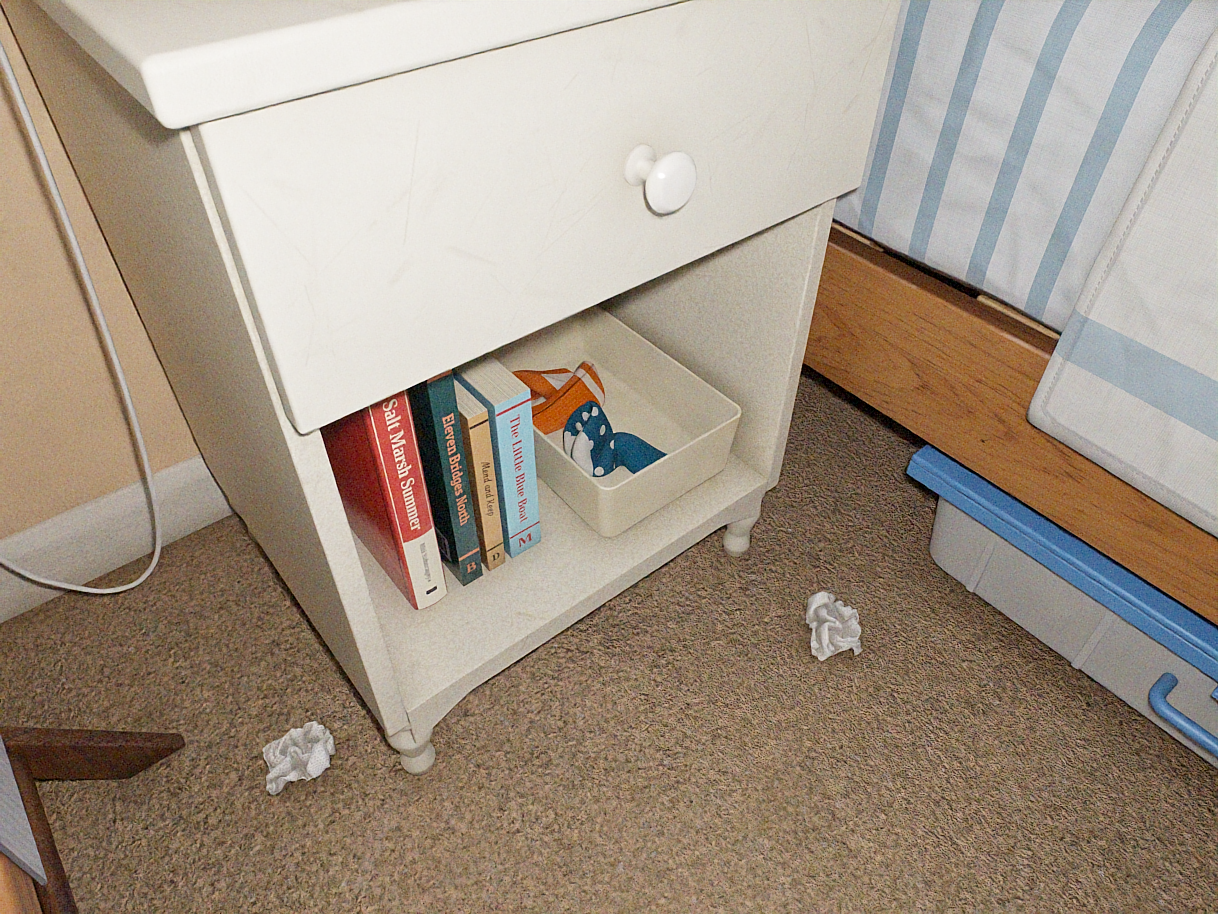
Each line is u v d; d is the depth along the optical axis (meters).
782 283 0.685
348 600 0.526
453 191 0.389
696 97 0.453
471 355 0.452
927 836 0.690
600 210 0.454
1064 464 0.638
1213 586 0.588
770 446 0.790
